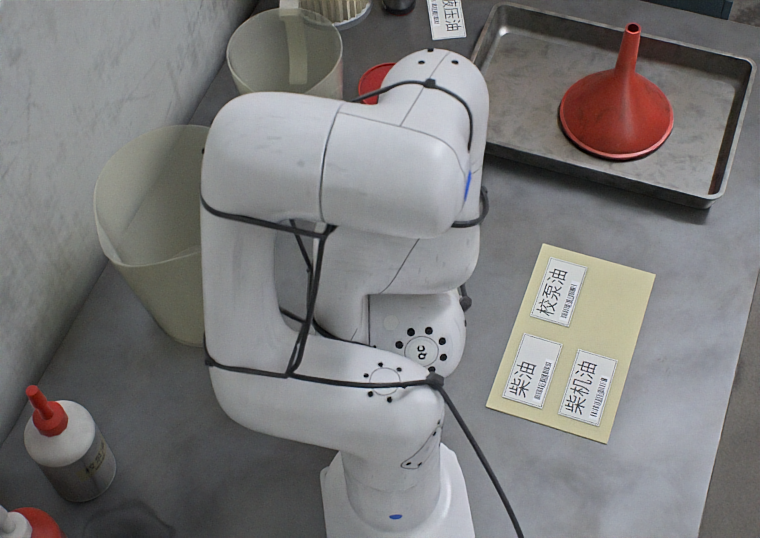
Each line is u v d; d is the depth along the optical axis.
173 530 1.083
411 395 0.837
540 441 1.116
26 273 1.113
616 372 1.150
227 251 0.777
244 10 1.439
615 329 1.176
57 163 1.112
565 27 1.373
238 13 1.424
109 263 1.246
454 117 0.749
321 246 0.759
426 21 1.417
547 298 1.197
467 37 1.400
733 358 1.155
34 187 1.084
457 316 0.941
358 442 0.847
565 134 1.313
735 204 1.254
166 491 1.104
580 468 1.100
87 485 1.076
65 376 1.175
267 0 1.447
